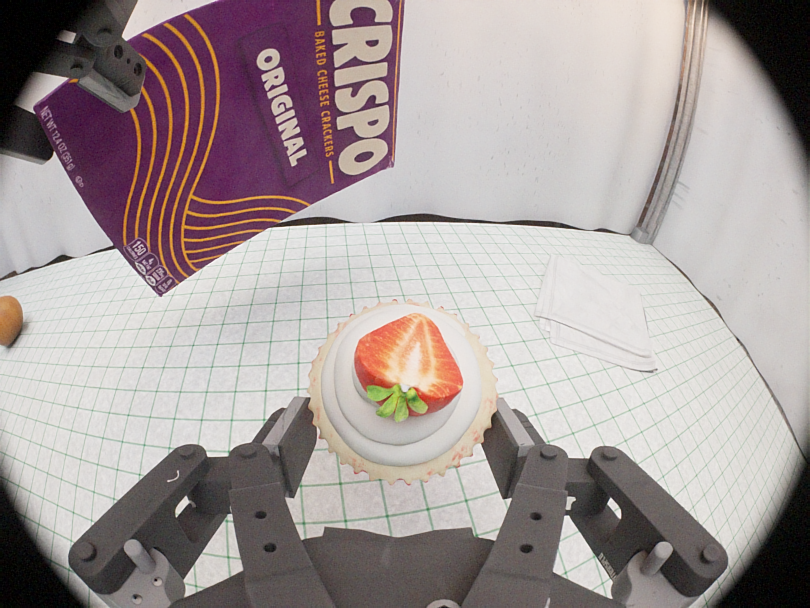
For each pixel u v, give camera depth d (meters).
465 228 0.441
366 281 0.326
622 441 0.200
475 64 0.312
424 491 0.174
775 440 0.154
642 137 0.397
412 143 0.383
